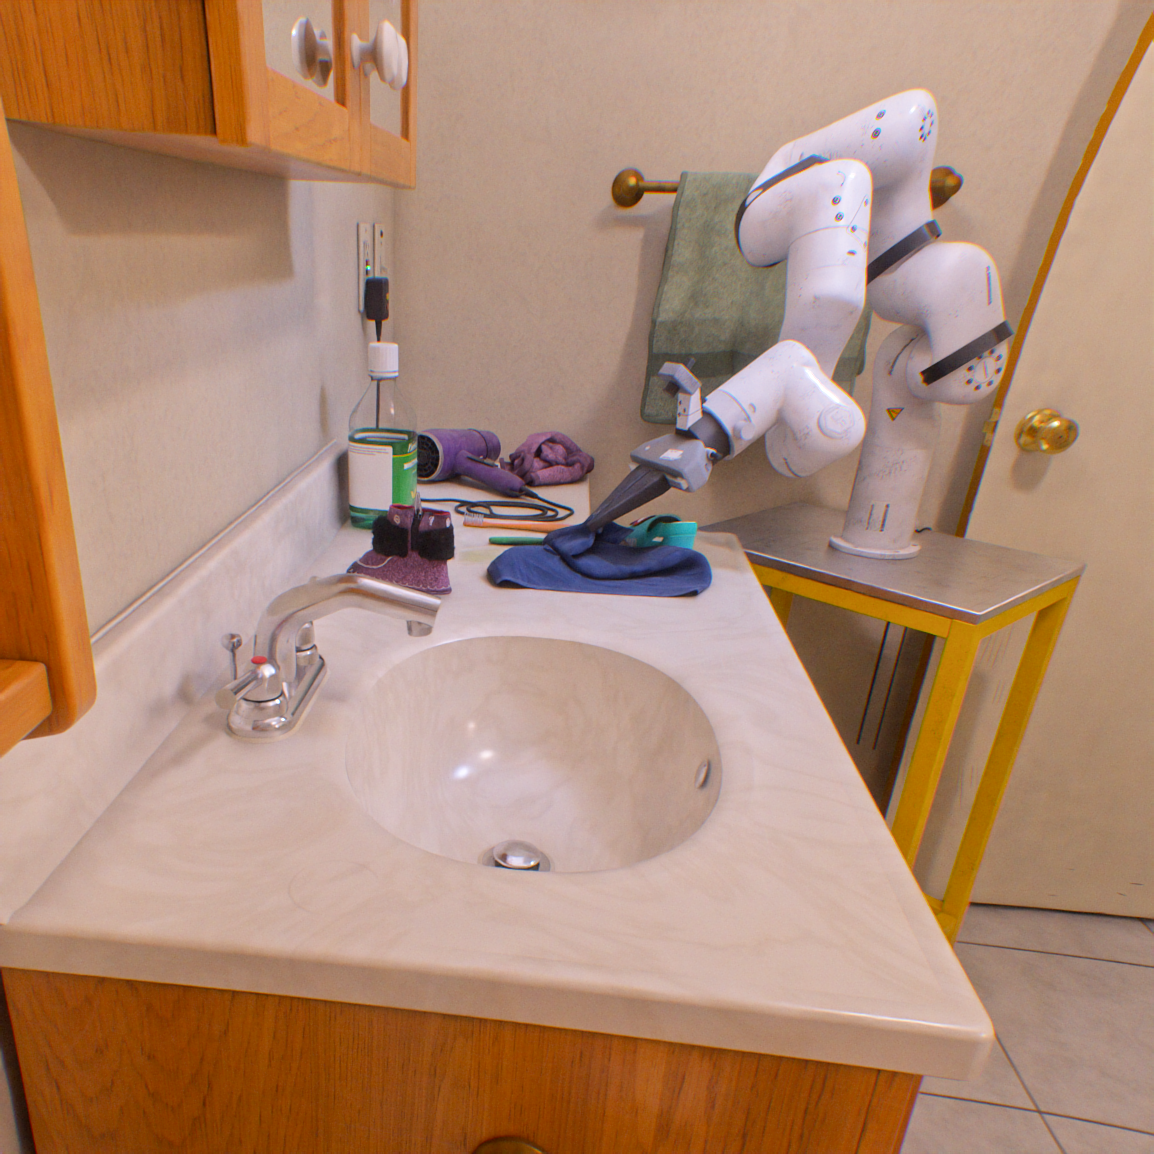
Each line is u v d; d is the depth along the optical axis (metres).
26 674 0.304
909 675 1.894
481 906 0.576
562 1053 0.556
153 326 0.746
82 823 0.634
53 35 0.520
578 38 1.522
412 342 1.738
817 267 1.109
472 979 0.526
